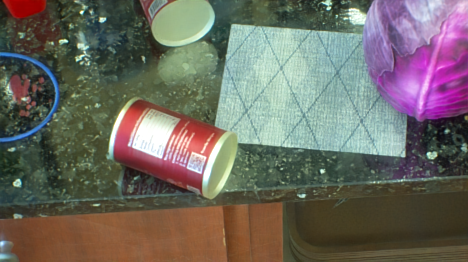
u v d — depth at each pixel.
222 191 1.213
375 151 1.238
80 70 1.303
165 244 1.355
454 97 1.166
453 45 1.139
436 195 1.635
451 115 1.201
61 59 1.312
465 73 1.148
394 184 1.222
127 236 1.333
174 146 1.162
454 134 1.251
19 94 1.284
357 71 1.298
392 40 1.160
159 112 1.184
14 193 1.212
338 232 1.603
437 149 1.240
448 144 1.244
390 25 1.164
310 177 1.221
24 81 1.295
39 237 1.321
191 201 1.223
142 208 1.228
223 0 1.360
